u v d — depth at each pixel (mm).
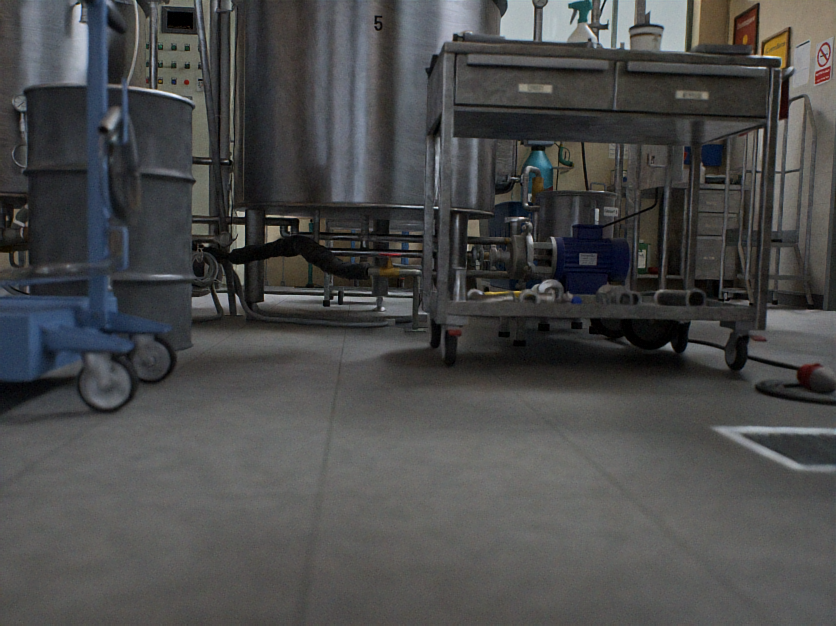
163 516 937
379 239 3776
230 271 3652
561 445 1341
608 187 6804
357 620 687
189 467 1147
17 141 3085
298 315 3541
